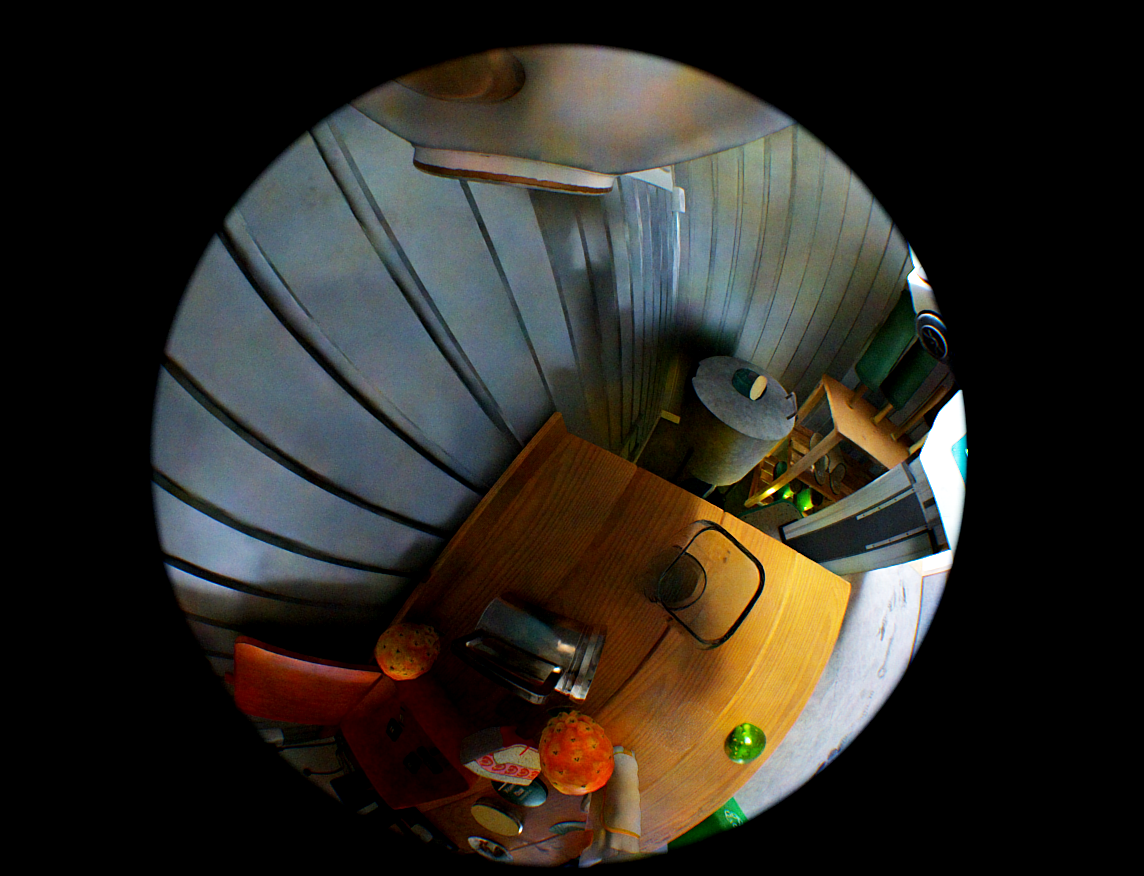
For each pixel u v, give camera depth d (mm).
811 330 338
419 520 223
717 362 544
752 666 108
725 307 556
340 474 124
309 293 53
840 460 396
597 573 235
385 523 177
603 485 295
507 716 144
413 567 229
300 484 93
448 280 130
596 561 243
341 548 136
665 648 163
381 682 126
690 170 206
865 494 183
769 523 599
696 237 407
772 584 152
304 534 99
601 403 481
